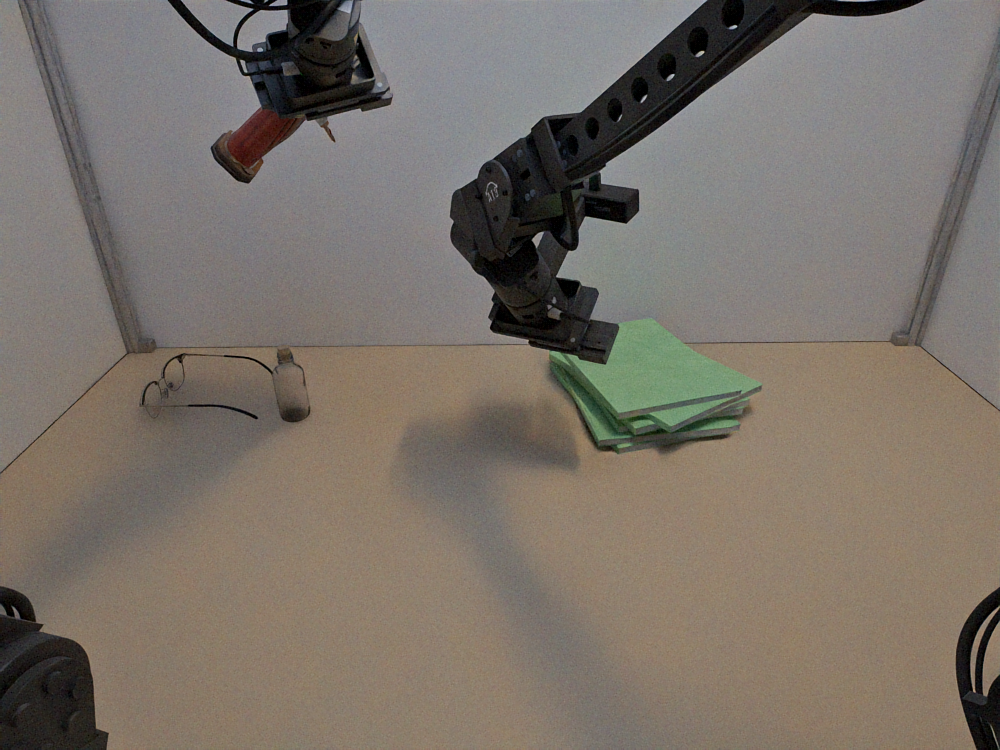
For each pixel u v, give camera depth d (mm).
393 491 749
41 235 859
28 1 820
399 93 889
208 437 846
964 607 599
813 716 509
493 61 871
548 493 744
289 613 600
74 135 896
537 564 650
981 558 652
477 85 885
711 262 1003
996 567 641
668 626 584
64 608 607
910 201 960
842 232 982
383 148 923
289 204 960
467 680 539
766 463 788
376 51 865
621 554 661
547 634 578
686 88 394
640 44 862
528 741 494
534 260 618
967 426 853
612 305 1037
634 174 941
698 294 1028
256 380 974
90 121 906
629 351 924
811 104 897
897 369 986
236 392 944
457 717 511
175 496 745
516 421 872
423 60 870
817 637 573
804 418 873
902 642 567
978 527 690
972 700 335
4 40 798
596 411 857
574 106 898
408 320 1048
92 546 677
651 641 570
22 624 321
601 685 534
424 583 630
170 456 811
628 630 581
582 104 896
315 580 634
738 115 903
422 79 881
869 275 1014
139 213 966
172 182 945
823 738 494
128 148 923
